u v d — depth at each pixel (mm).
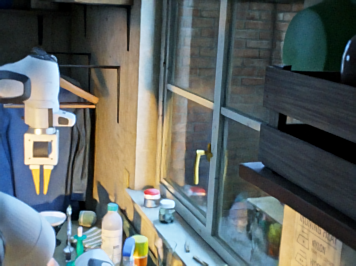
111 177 2789
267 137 844
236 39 4390
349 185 650
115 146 2696
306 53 1014
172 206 2047
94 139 3159
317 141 888
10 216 968
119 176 2635
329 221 674
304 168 744
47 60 1481
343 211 671
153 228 2049
